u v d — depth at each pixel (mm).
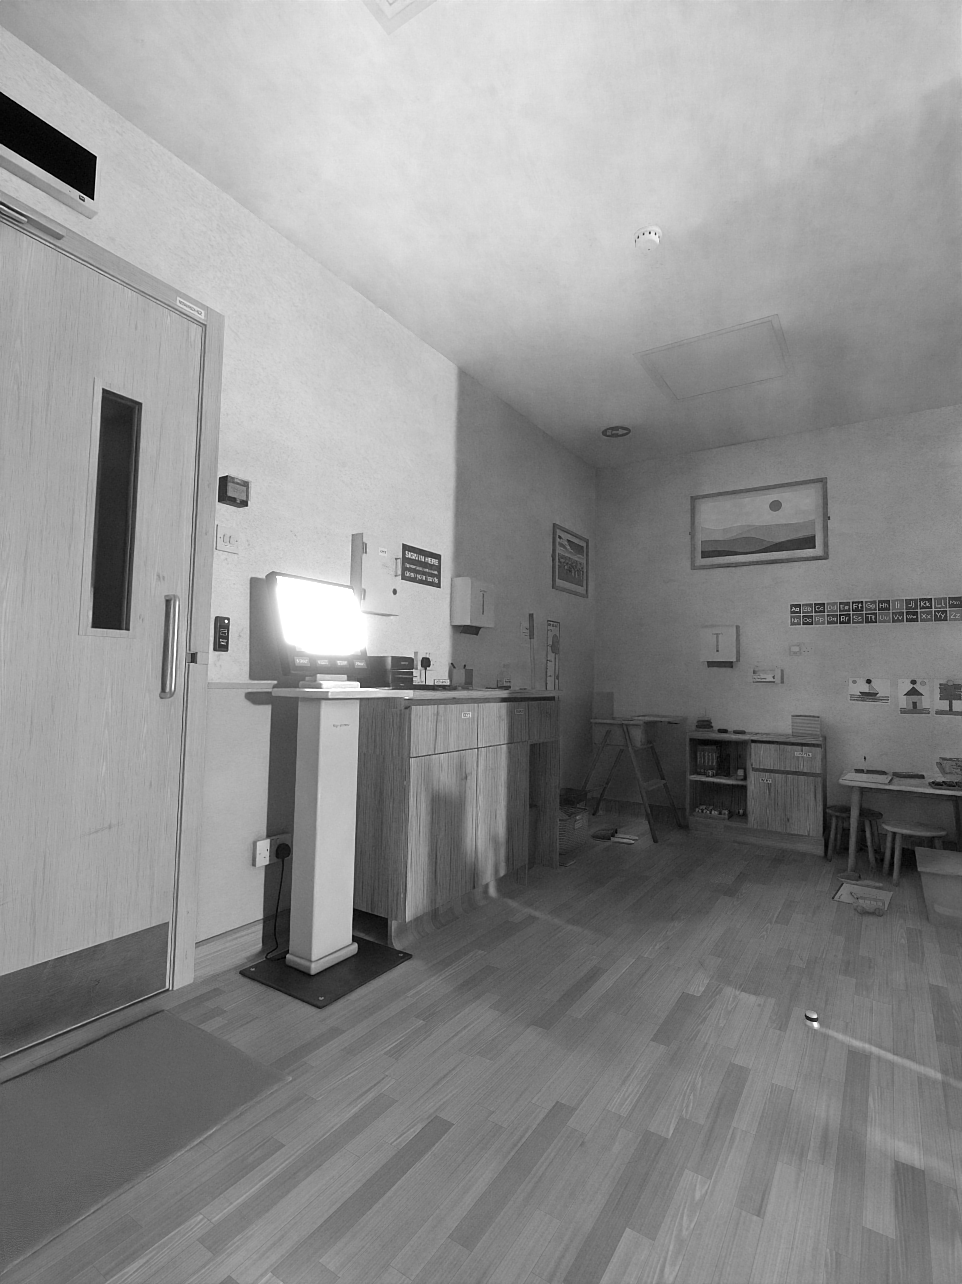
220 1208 1127
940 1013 1853
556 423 3950
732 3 1496
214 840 2035
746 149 1903
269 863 2184
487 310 2758
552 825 3238
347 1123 1348
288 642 2034
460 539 3249
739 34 1567
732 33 1565
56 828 1652
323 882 2045
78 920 1692
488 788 2673
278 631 2044
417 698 2266
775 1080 1523
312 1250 1048
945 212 2139
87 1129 1310
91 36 1603
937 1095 1479
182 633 1957
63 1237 1063
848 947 2311
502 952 2211
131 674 1823
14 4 1530
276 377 2280
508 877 2914
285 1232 1081
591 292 2616
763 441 4140
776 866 3330
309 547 2396
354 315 2625
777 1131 1349
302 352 2385
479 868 2603
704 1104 1431
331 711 2088
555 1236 1083
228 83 1723
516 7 1515
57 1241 1055
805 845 3626
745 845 3754
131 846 1814
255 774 2171
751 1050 1647
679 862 3369
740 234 2262
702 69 1658
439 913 2466
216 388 2060
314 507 2421
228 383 2112
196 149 1942
